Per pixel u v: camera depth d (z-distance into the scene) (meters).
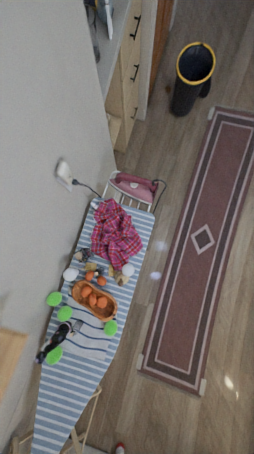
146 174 1.715
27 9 0.326
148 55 1.248
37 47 0.356
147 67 1.315
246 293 1.599
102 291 0.711
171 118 1.767
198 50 1.447
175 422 1.506
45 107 0.405
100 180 0.937
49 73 0.396
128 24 0.914
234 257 1.630
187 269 1.615
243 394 1.525
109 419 1.510
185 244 1.638
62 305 0.748
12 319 0.529
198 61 1.503
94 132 0.692
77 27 0.456
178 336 1.559
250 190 1.692
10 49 0.308
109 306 0.729
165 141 1.746
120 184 0.745
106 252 0.761
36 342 0.769
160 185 1.702
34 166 0.416
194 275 1.609
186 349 1.549
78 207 0.742
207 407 1.516
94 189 0.881
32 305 0.618
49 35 0.378
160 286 1.601
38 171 0.434
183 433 1.500
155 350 1.549
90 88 0.579
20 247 0.453
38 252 0.541
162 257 1.633
